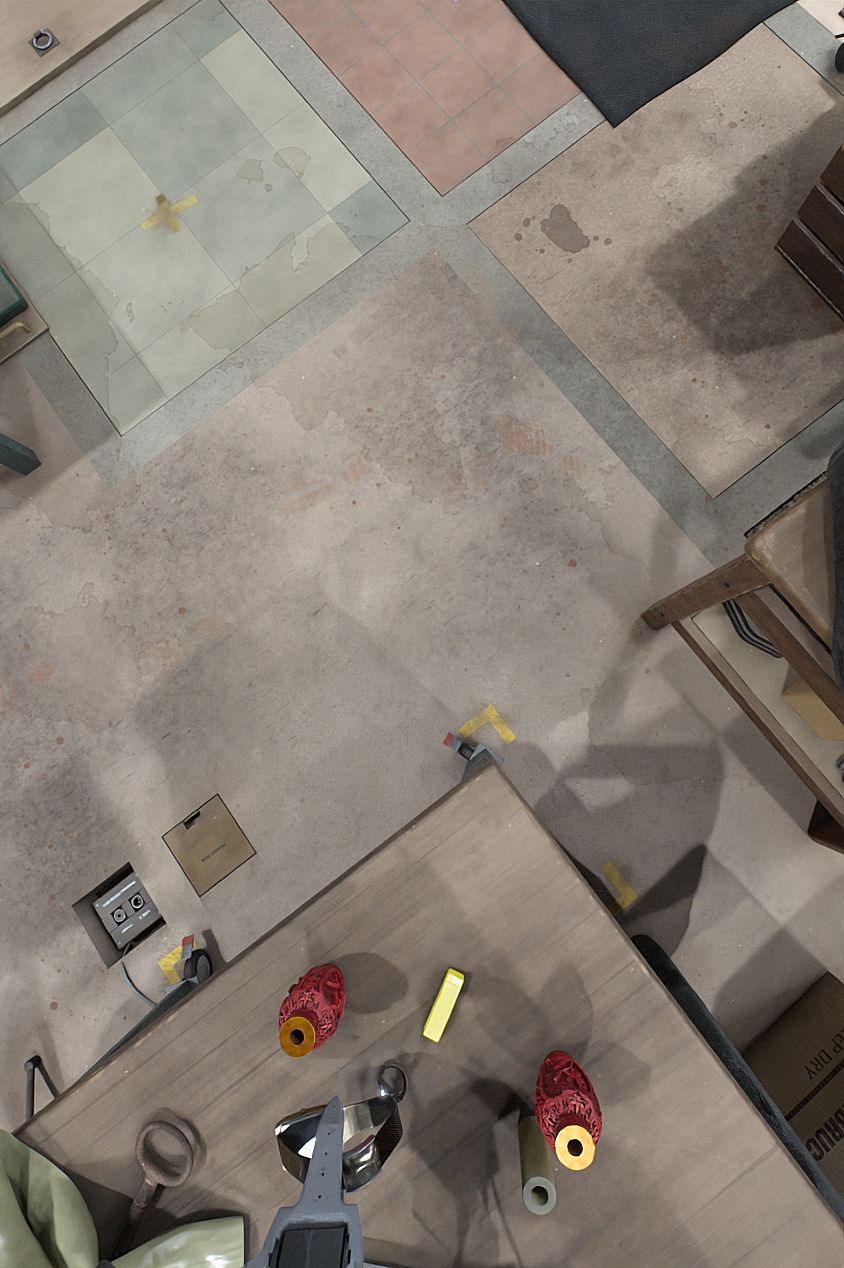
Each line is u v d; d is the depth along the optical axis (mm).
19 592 1389
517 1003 404
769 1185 379
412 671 1294
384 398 1387
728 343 1343
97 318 1475
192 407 1421
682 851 1202
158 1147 409
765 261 1363
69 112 1567
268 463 1386
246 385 1419
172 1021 419
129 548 1383
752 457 1303
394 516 1345
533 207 1427
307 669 1311
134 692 1334
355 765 1275
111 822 1297
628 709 1248
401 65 1510
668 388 1339
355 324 1419
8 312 1457
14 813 1316
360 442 1376
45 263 1508
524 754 1252
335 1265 272
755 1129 384
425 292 1417
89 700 1339
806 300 1343
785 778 1206
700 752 1226
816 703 988
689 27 1455
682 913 1186
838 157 1128
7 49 1590
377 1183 396
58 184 1538
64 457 1428
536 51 1486
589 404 1348
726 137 1414
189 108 1540
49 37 1575
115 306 1476
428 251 1432
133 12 1577
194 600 1353
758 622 850
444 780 1257
